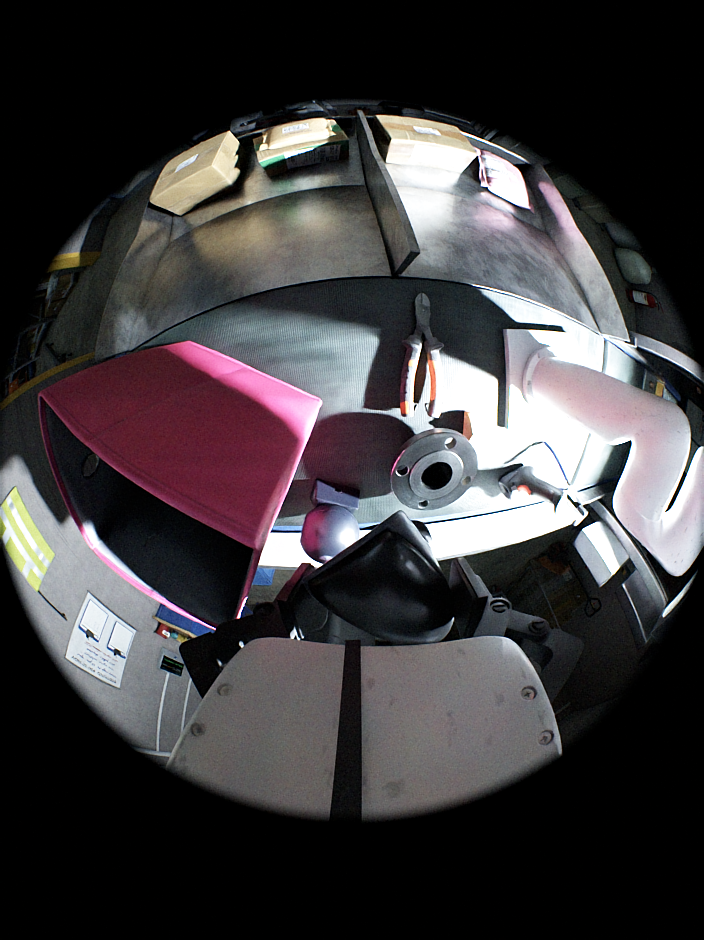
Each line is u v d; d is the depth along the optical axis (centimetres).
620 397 11.6
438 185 20.4
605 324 19.9
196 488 9.9
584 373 17.6
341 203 23.3
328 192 22.9
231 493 11.2
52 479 44.1
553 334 24.6
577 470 43.0
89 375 9.3
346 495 40.0
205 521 8.9
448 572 205.3
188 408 14.9
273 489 13.5
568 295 22.7
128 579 17.5
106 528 19.2
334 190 22.8
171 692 76.9
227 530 9.3
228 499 10.7
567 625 157.3
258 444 16.3
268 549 44.0
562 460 40.3
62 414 5.3
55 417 6.7
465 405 34.3
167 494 8.5
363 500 44.5
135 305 23.8
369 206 23.2
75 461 11.5
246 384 24.9
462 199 21.8
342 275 24.7
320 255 24.5
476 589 8.0
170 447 10.8
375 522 47.8
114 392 10.6
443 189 21.0
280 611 8.7
